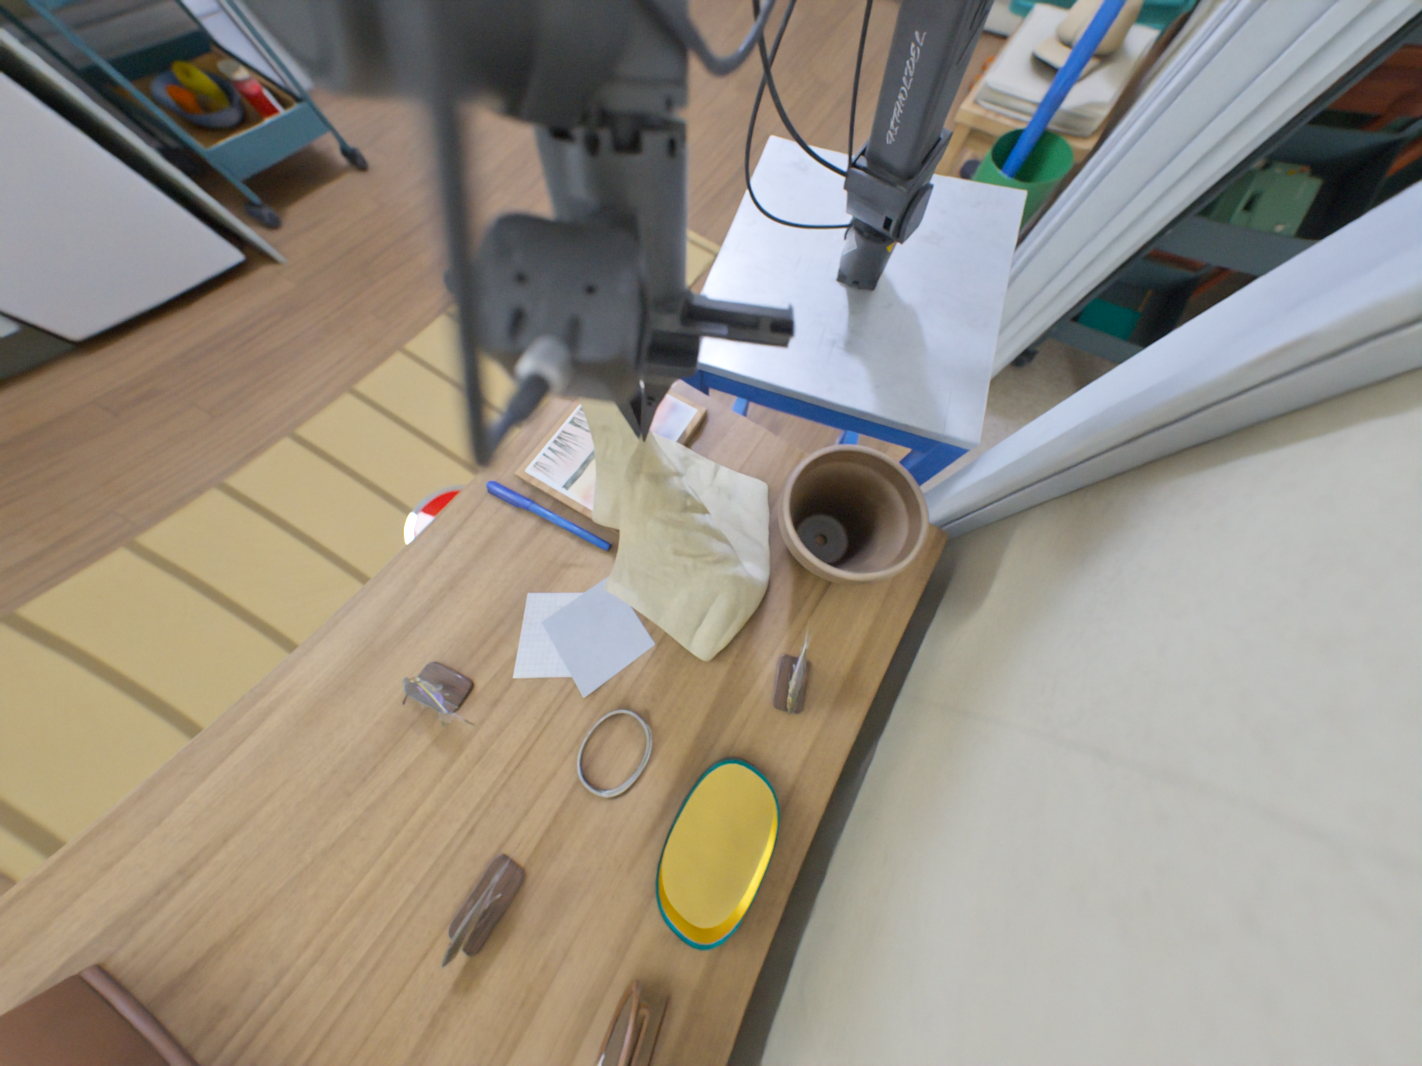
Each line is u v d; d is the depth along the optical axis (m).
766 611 0.363
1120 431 0.250
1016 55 1.141
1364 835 0.126
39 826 0.976
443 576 0.366
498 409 1.331
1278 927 0.129
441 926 0.291
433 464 1.260
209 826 0.309
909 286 0.517
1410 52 1.028
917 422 0.451
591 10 0.105
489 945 0.288
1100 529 0.258
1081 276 0.982
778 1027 0.286
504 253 0.116
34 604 1.111
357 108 1.757
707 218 1.654
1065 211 0.924
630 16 0.114
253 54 1.658
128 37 1.498
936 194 0.570
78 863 0.306
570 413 0.412
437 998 0.281
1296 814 0.136
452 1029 0.278
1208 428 0.227
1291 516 0.180
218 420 1.293
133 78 1.490
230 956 0.290
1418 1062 0.111
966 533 0.422
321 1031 0.279
